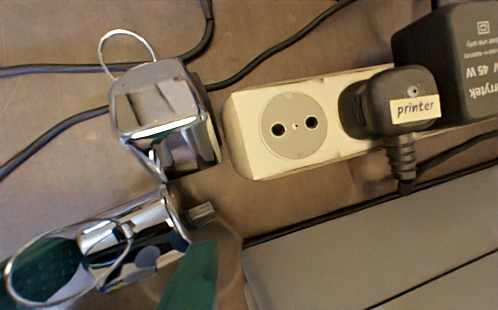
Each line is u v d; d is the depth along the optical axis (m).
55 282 0.083
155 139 0.080
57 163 0.120
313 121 0.118
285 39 0.150
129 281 0.080
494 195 0.131
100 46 0.102
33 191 0.118
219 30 0.139
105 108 0.121
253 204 0.149
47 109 0.118
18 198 0.117
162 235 0.089
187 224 0.102
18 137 0.116
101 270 0.084
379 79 0.094
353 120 0.111
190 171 0.107
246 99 0.106
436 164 0.174
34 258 0.075
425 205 0.138
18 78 0.115
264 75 0.147
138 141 0.078
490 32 0.103
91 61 0.123
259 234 0.150
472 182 0.158
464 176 0.173
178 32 0.133
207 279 0.071
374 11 0.166
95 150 0.125
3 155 0.115
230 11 0.140
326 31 0.157
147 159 0.088
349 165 0.166
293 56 0.152
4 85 0.114
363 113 0.104
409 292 0.075
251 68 0.141
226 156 0.143
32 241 0.068
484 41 0.102
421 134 0.133
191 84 0.091
